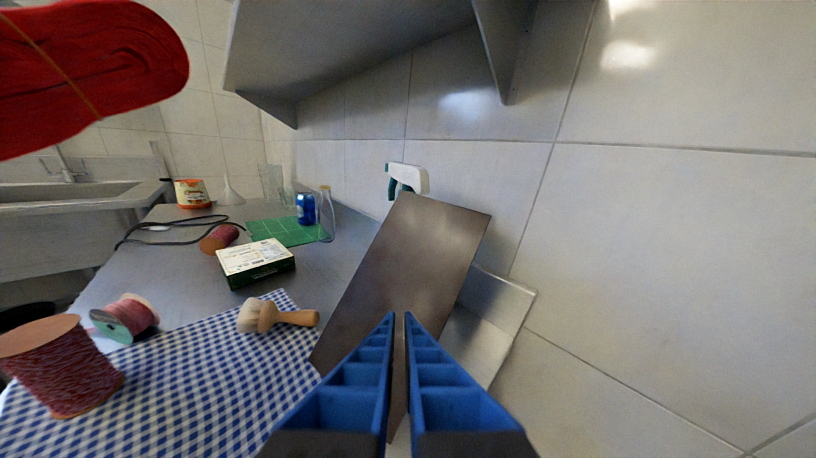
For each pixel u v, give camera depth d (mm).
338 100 620
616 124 205
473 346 305
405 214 278
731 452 174
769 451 156
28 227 674
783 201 137
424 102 385
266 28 345
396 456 178
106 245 845
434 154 393
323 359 237
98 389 178
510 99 275
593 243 240
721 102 152
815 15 114
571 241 257
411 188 310
